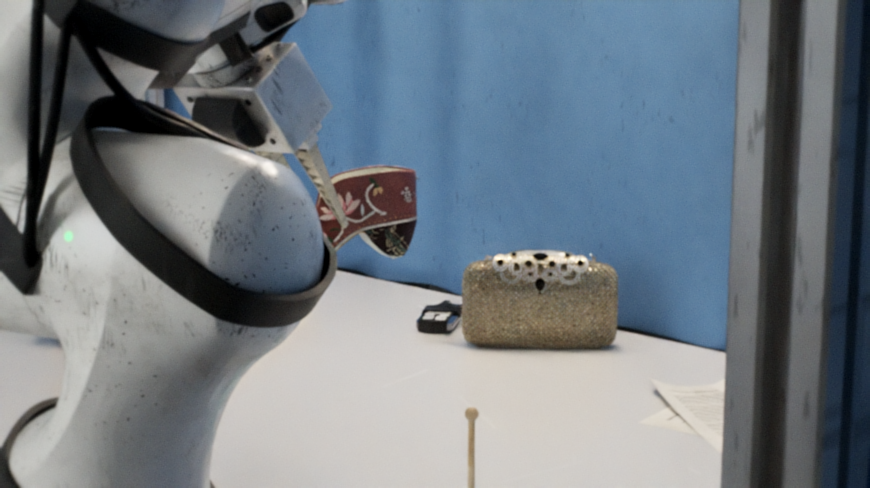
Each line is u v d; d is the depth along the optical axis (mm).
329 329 2100
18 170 809
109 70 792
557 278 1973
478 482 1558
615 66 2056
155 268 761
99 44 802
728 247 1980
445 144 2270
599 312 1986
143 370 788
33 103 759
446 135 2266
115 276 772
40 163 787
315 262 798
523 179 2184
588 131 2094
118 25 800
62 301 793
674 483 1556
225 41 1373
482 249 2252
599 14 2055
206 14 830
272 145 1438
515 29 2158
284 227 776
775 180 424
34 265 793
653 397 1820
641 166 2057
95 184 775
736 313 434
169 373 790
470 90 2215
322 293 798
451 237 2281
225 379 810
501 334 1997
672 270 2046
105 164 793
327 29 2380
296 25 2421
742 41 420
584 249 2126
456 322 2104
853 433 438
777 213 427
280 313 776
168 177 775
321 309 2200
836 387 425
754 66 419
